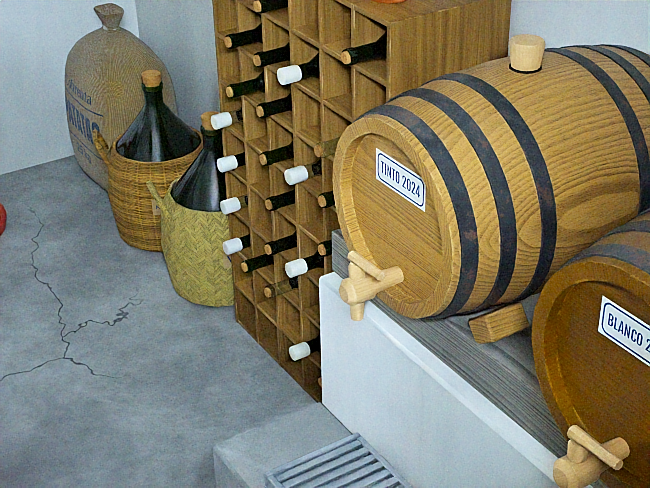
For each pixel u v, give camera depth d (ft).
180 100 11.715
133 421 8.511
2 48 11.416
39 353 9.266
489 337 5.311
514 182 4.963
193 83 11.290
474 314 5.619
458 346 5.540
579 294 4.354
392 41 6.323
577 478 4.214
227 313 9.720
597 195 5.164
